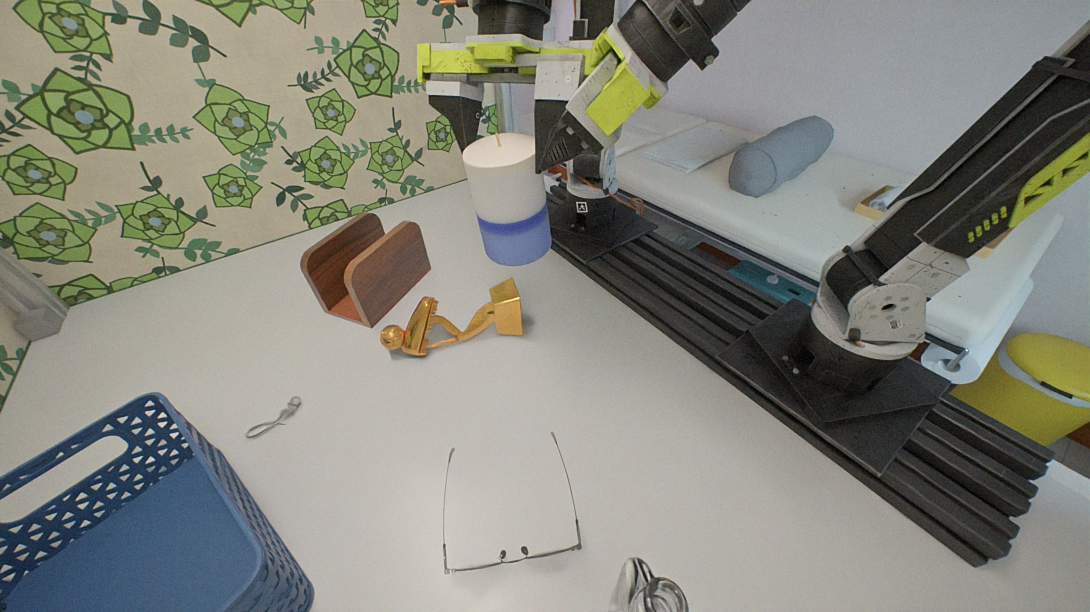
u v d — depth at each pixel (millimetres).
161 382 561
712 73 1734
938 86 1200
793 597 345
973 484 378
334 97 764
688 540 382
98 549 394
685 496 413
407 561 379
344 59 741
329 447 473
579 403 504
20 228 616
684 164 1385
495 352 576
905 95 1266
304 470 453
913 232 338
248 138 721
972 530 343
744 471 429
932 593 343
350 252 662
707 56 266
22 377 580
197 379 562
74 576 377
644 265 653
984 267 923
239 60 658
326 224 885
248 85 682
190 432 390
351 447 472
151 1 571
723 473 429
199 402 532
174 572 376
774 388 455
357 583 368
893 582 350
